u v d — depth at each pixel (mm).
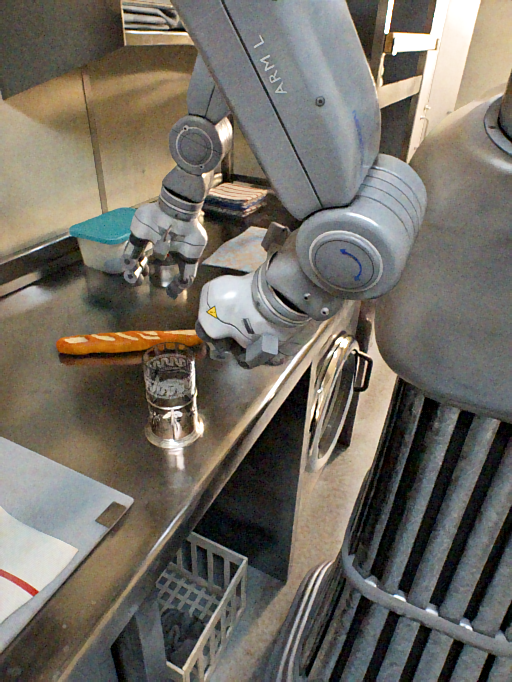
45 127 1007
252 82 236
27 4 787
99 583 481
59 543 506
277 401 767
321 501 1704
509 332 448
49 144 1027
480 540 636
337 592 871
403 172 293
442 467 622
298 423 1109
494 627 700
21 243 1028
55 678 413
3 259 982
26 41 821
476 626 711
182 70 1355
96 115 1120
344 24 239
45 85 983
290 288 334
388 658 826
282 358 477
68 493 562
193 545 1331
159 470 606
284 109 240
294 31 213
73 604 463
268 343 388
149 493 575
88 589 476
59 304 956
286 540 1344
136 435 657
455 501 624
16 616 445
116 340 810
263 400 728
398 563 721
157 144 1340
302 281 324
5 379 750
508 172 382
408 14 1870
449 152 425
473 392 500
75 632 442
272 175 272
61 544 505
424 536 703
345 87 237
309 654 981
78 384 745
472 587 680
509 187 385
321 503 1697
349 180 255
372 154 278
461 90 2953
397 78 1985
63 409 696
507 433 572
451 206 424
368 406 2152
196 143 581
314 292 327
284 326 376
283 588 1434
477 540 638
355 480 1791
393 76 1988
